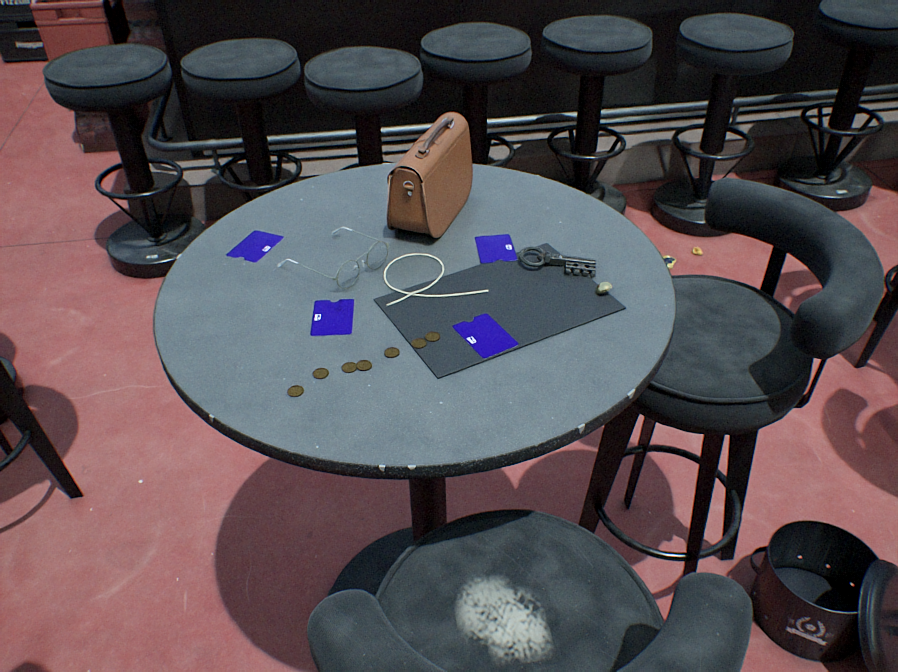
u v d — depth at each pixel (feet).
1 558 6.953
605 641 3.457
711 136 10.485
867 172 12.220
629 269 4.349
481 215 4.832
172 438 8.035
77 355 9.087
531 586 3.688
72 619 6.478
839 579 6.539
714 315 5.278
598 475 5.939
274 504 7.351
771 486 7.435
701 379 4.775
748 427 4.807
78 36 12.053
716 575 2.951
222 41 9.765
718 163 12.131
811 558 6.613
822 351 4.288
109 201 11.888
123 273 10.330
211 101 9.036
